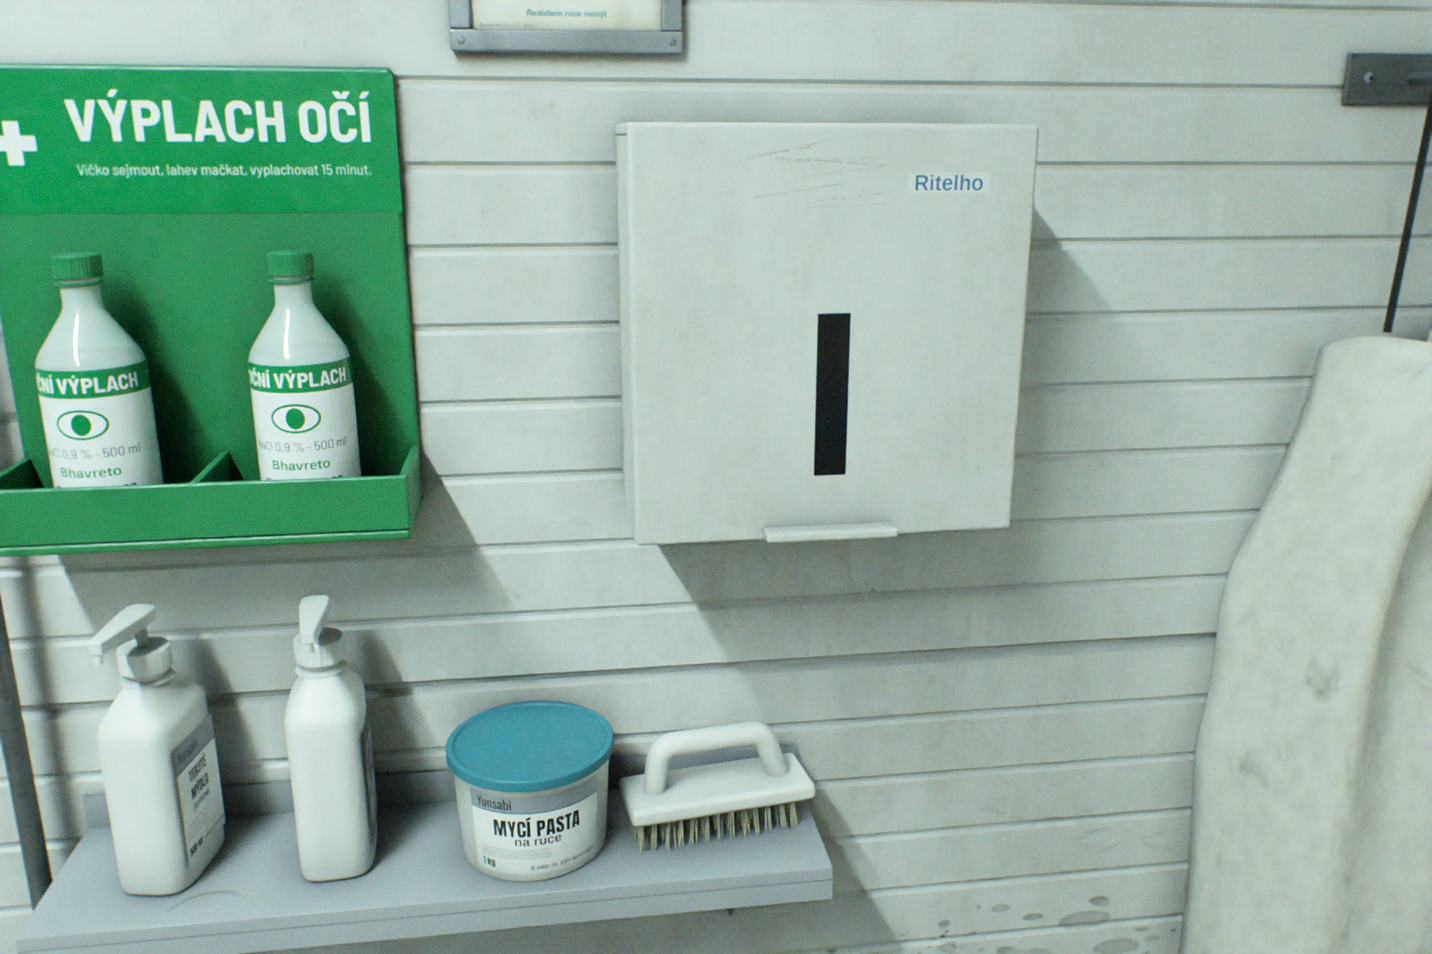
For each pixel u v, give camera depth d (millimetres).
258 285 895
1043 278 994
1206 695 1139
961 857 1146
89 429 829
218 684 986
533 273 930
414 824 1006
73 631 955
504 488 975
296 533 859
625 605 1021
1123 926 1199
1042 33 937
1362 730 1013
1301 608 1043
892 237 823
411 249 914
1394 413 979
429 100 884
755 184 799
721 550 1019
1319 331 1046
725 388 836
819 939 1148
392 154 883
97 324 831
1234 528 1089
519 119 897
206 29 848
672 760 1065
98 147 852
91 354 821
